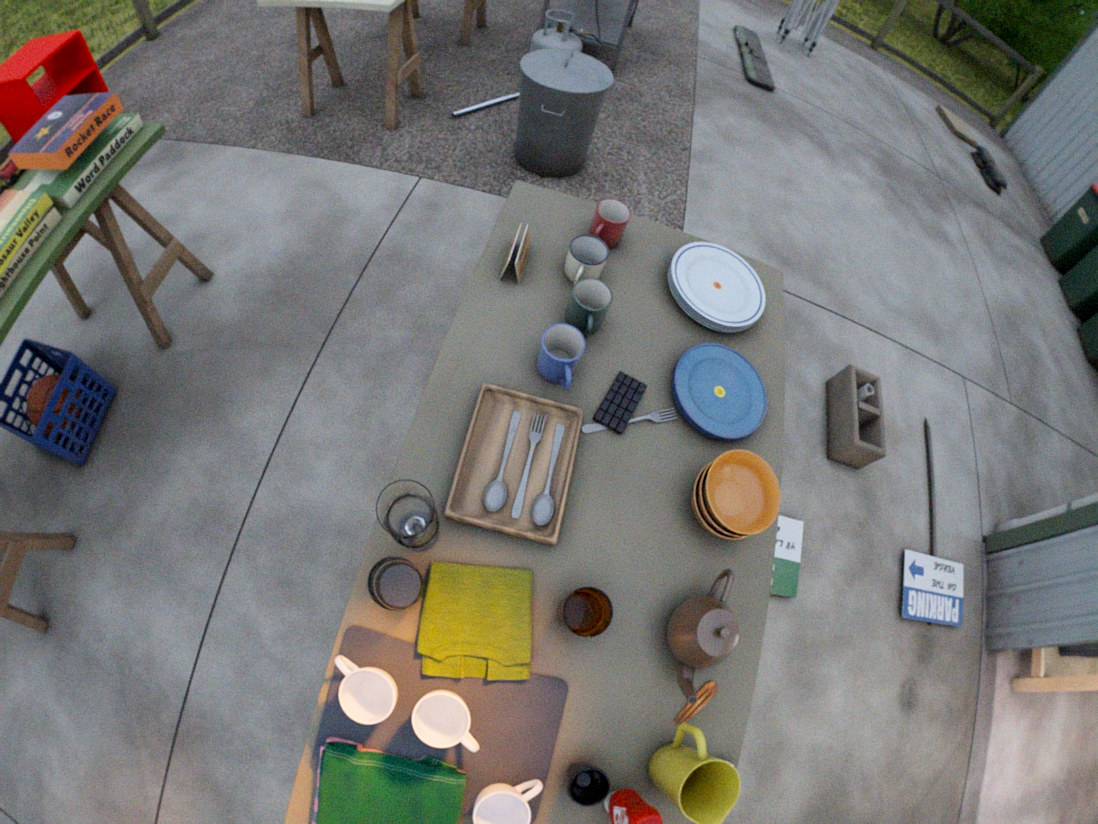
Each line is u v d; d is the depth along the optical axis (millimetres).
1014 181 3871
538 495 863
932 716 1467
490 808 641
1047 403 2352
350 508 1547
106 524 1361
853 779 1349
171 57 2521
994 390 2265
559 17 2709
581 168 2348
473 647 753
